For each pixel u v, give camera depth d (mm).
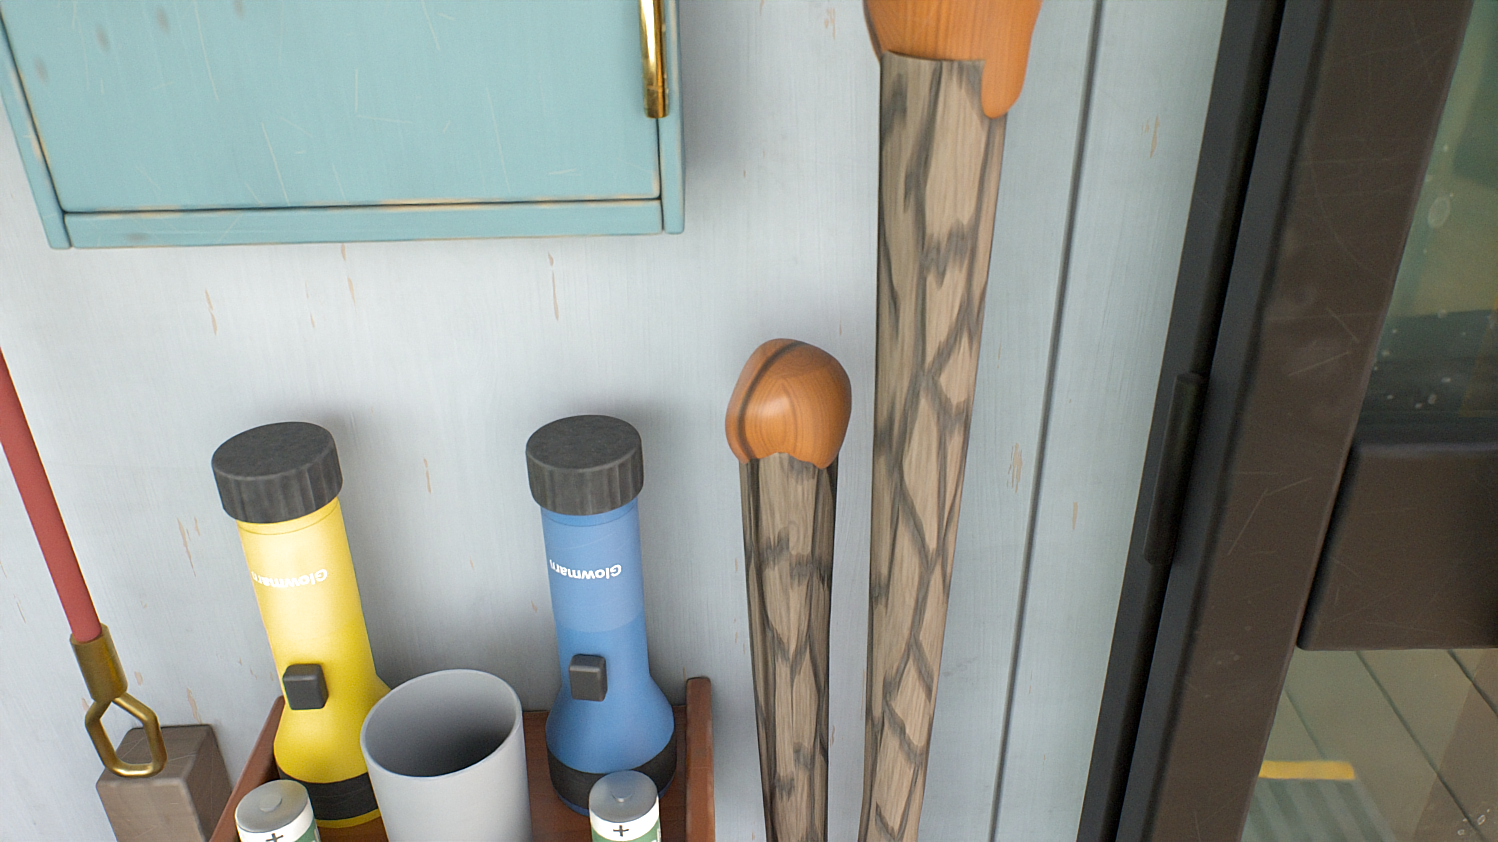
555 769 487
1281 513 353
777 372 388
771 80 412
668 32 335
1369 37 285
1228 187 338
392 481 484
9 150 410
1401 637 377
